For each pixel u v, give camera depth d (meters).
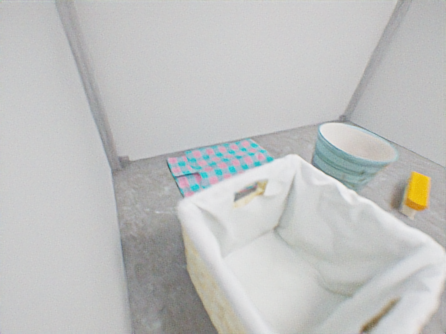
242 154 0.722
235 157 0.700
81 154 0.286
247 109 0.768
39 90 0.184
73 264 0.163
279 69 0.726
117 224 0.468
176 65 0.561
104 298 0.222
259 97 0.760
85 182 0.269
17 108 0.135
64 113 0.249
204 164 0.674
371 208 0.302
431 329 0.357
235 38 0.590
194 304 0.363
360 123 1.045
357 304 0.279
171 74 0.570
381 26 0.829
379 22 0.810
